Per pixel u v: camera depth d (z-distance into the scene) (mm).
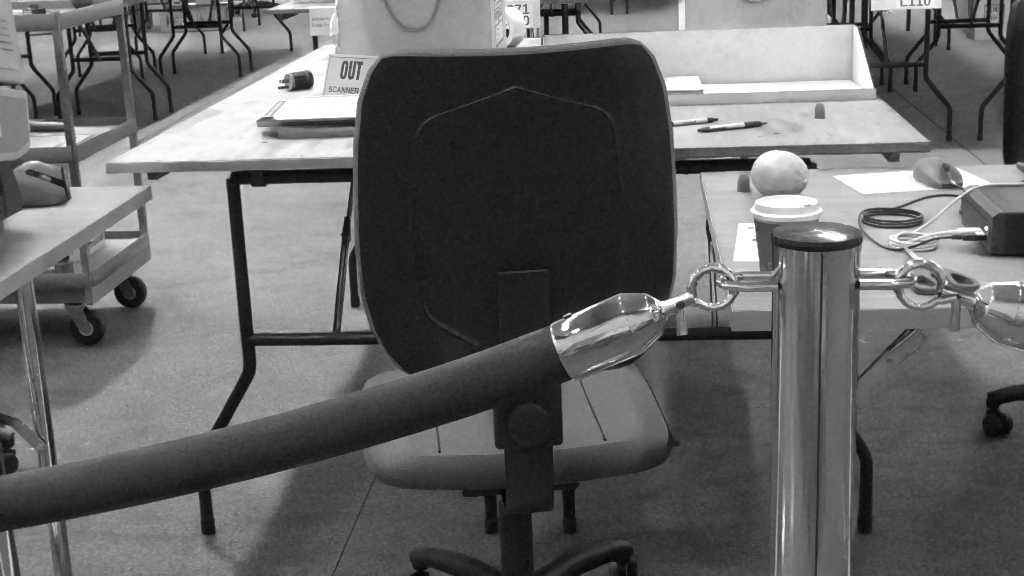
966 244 1859
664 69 3074
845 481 853
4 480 915
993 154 6127
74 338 4099
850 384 838
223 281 4636
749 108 2760
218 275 4712
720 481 2946
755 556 2617
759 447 3112
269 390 3601
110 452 3241
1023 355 3620
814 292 816
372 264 1824
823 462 844
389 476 1950
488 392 858
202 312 4301
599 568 2596
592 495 2906
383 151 1773
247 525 2836
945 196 2133
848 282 819
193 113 8259
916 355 3654
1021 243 1783
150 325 4192
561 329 851
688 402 3396
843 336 826
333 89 3071
